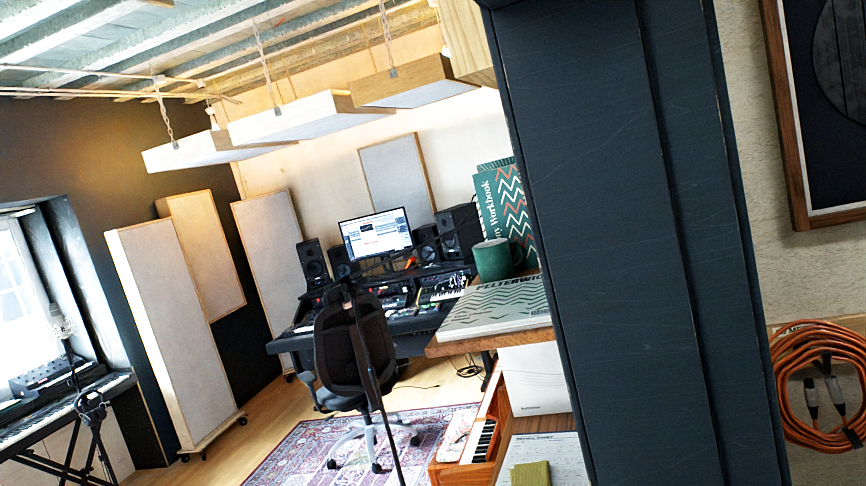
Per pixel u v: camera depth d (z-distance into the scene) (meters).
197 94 5.462
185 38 3.901
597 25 0.580
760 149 1.014
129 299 4.471
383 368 3.867
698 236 0.611
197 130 5.922
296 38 4.624
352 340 3.637
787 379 1.094
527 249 1.303
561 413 1.362
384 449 4.048
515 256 1.315
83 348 4.615
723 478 0.656
